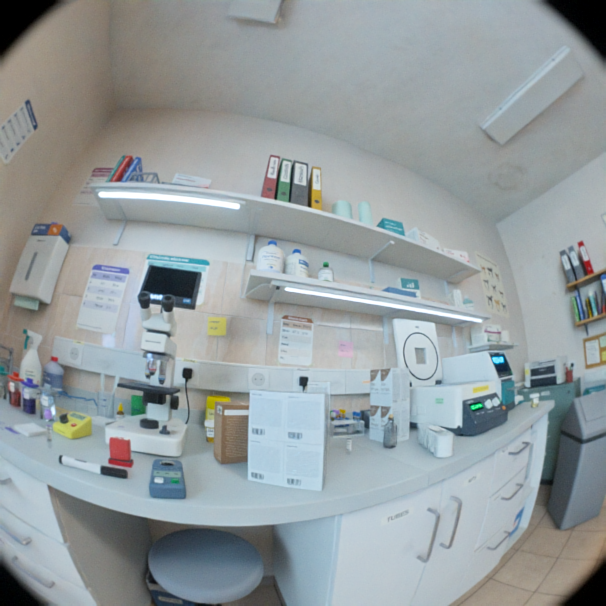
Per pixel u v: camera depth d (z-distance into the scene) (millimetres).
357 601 243
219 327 912
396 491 338
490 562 355
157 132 1085
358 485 351
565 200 1243
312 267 1140
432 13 426
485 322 1536
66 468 195
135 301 826
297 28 704
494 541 388
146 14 368
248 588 284
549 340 1518
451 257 1173
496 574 328
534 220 1691
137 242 894
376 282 1245
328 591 259
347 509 304
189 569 297
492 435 503
